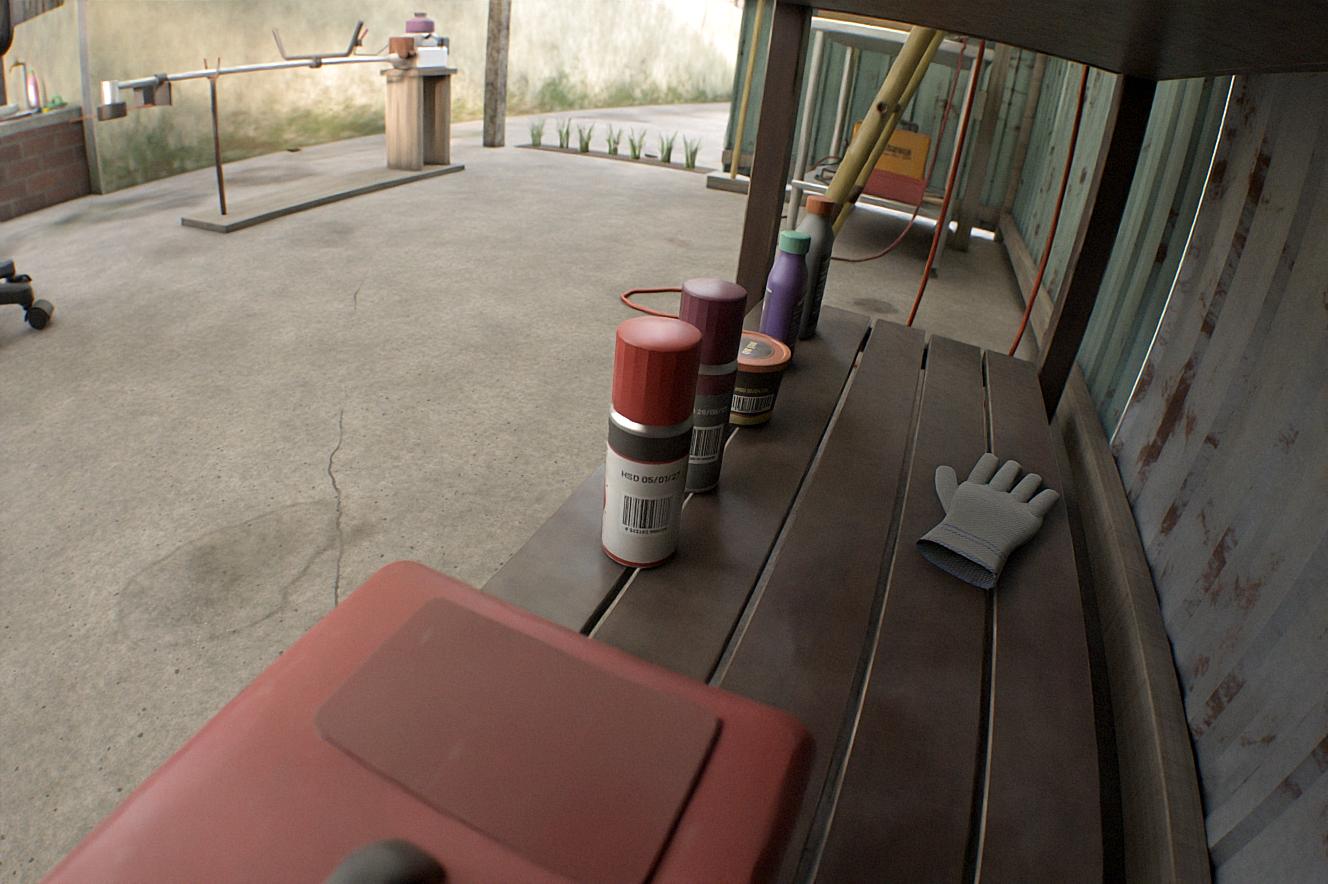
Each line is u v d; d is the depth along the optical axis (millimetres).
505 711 223
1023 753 420
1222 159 696
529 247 2004
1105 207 894
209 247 1838
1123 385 978
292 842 167
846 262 2245
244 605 697
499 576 534
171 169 2861
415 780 194
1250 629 444
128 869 142
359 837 174
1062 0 458
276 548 788
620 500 528
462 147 3752
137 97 1681
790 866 345
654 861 182
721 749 222
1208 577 555
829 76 3036
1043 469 775
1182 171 833
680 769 211
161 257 1740
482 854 178
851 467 732
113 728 516
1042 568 607
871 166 1873
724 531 615
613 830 189
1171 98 902
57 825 409
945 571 593
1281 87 531
